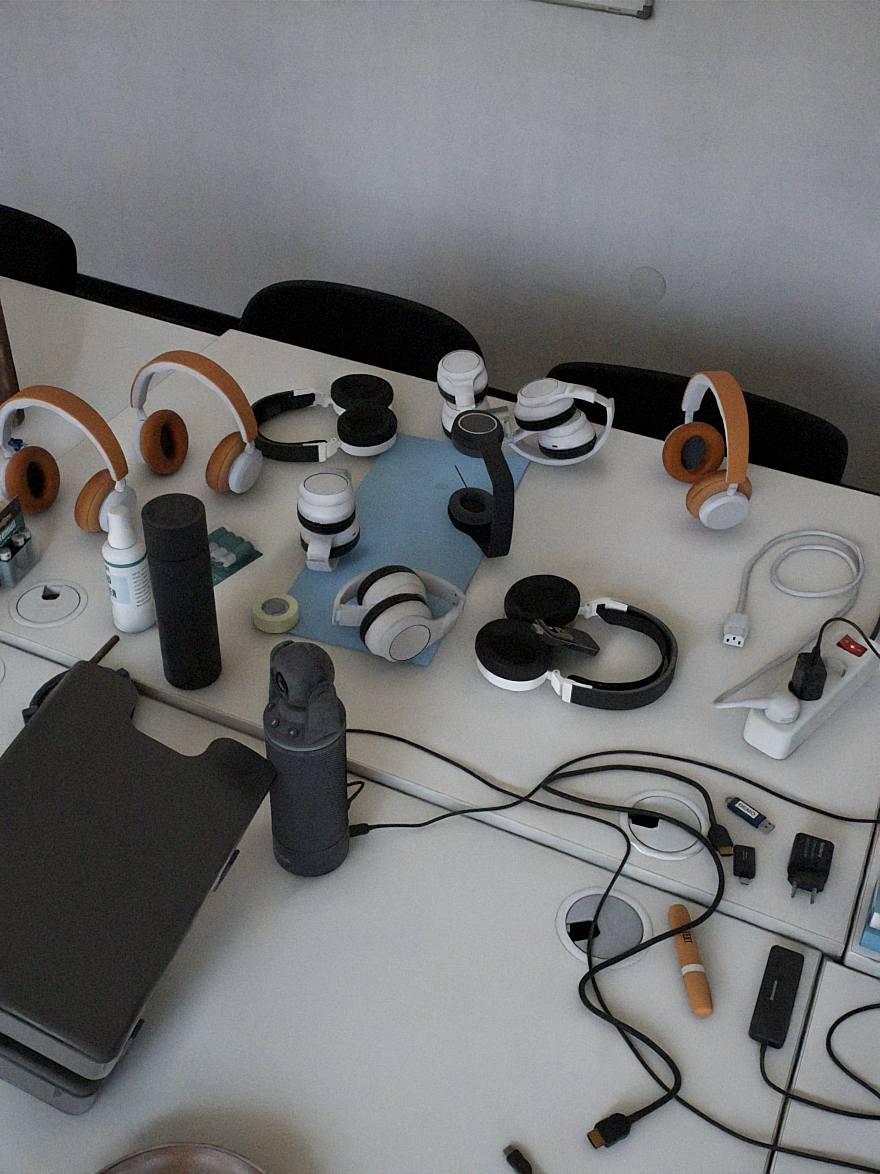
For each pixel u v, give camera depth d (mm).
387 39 2984
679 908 1234
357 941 1211
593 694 1436
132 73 3373
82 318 2224
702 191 2837
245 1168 1014
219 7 3143
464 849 1303
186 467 1817
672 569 1661
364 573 1537
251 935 1213
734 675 1501
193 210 3534
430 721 1425
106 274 3823
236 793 1141
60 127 3589
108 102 3463
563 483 1813
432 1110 1080
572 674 1494
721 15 2616
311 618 1555
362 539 1686
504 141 2989
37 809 1062
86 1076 990
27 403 1597
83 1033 970
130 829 1083
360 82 3078
